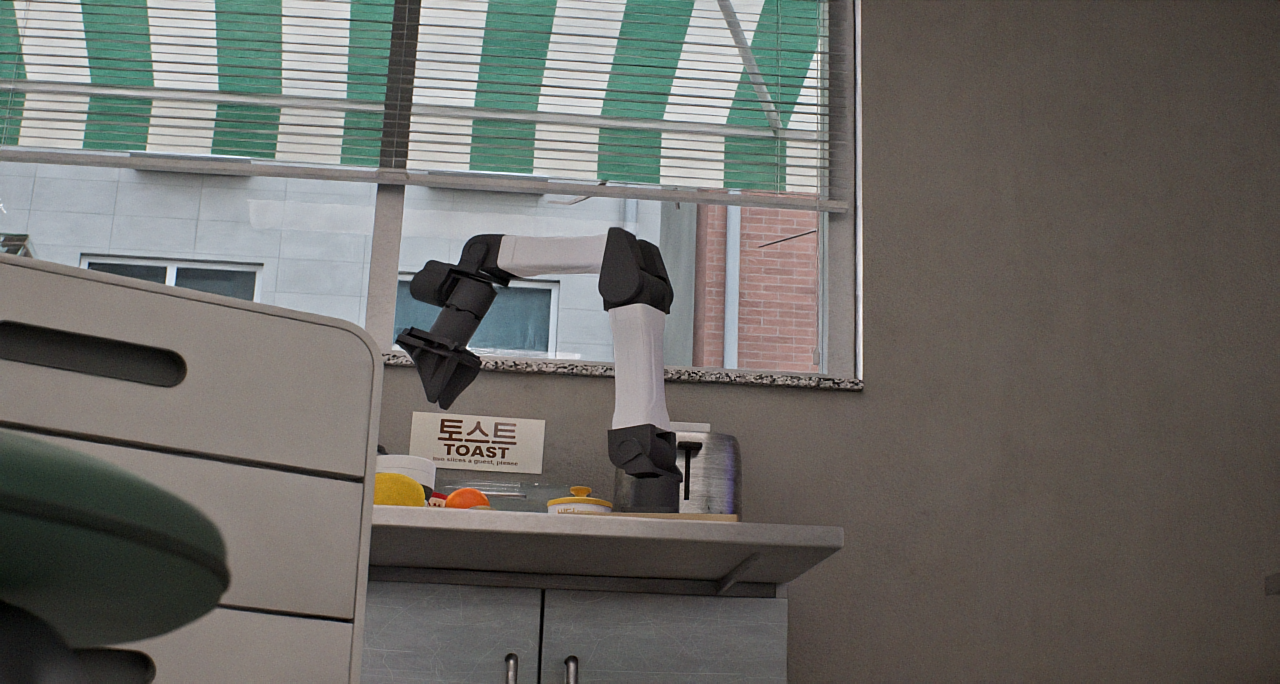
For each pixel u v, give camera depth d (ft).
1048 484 11.525
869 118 12.145
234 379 5.576
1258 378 11.898
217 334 5.580
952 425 11.573
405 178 11.698
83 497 1.724
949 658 11.127
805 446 11.428
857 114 12.261
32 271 5.312
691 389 11.458
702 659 9.159
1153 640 11.296
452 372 9.525
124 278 5.463
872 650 11.092
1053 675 11.163
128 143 11.574
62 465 1.717
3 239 9.938
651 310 9.154
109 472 1.777
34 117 11.621
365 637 9.012
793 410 11.489
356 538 5.668
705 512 9.926
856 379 11.533
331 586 5.585
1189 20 12.648
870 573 11.233
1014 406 11.655
